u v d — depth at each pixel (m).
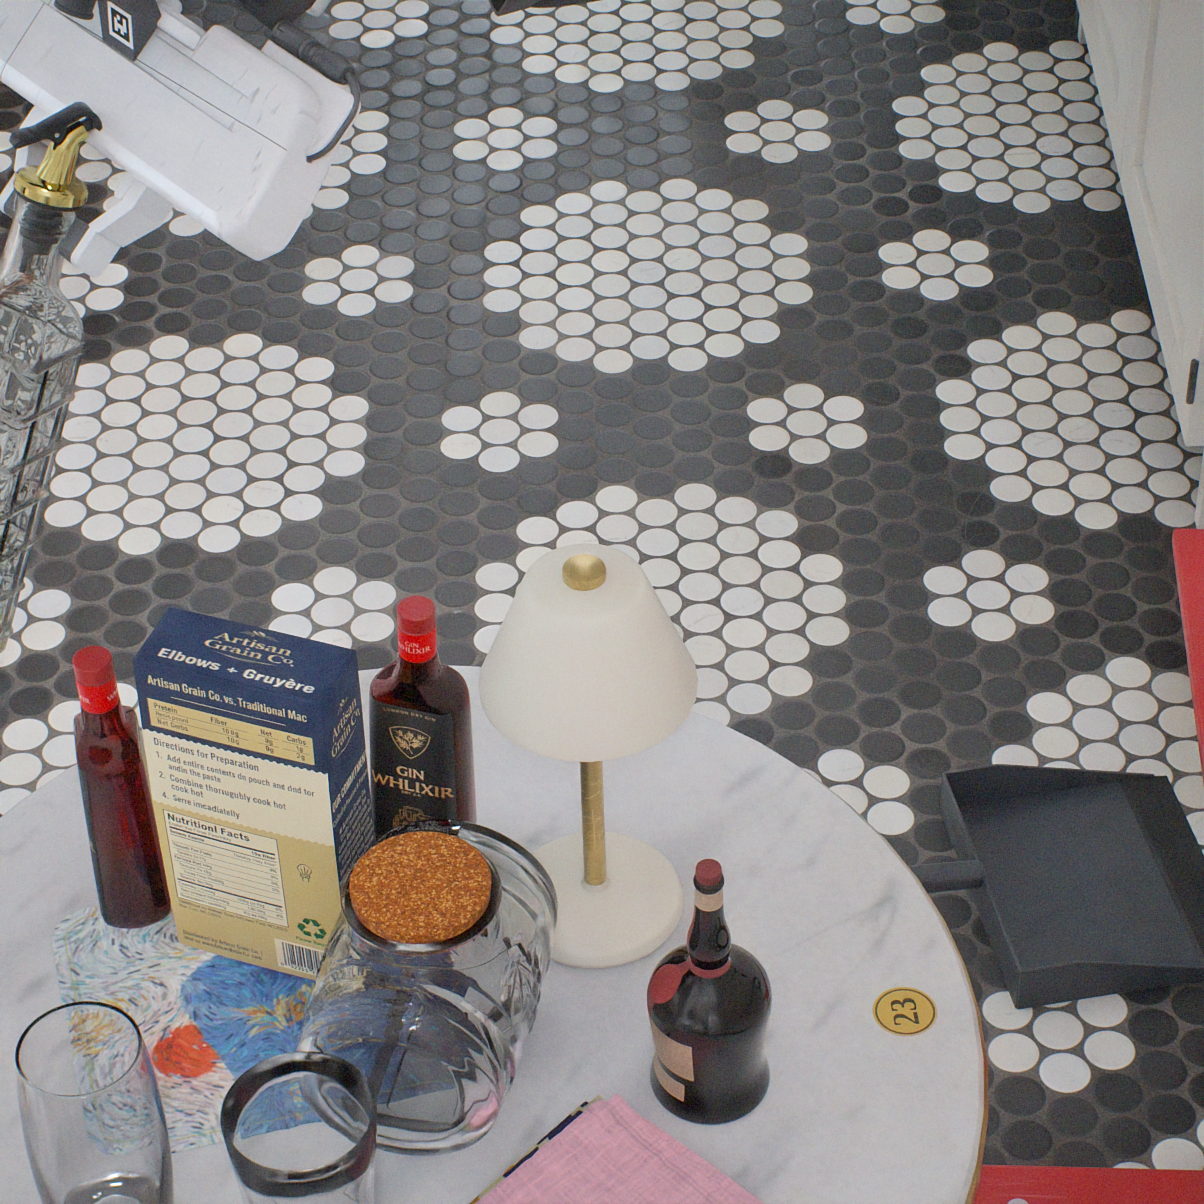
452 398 3.249
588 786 1.616
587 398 3.243
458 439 3.197
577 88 3.693
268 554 3.068
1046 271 3.392
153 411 3.245
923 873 2.645
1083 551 3.041
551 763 1.769
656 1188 1.531
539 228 3.477
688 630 2.969
